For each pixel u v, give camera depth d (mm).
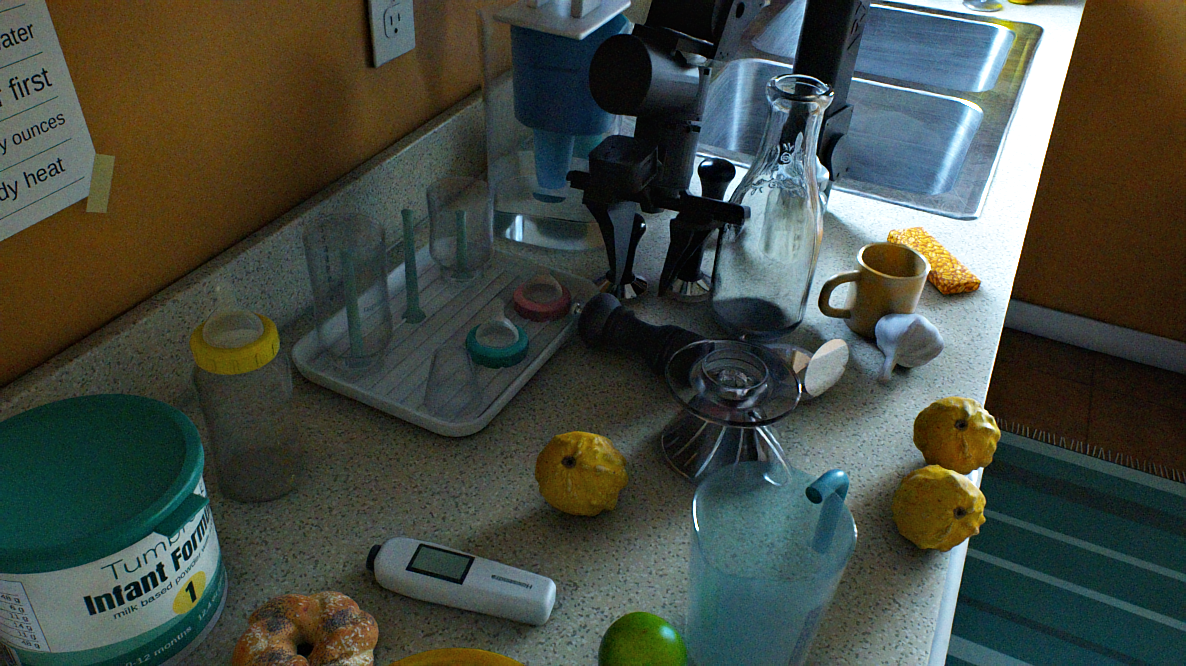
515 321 943
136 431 616
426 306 956
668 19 814
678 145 828
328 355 885
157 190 761
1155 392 2415
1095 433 2279
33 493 572
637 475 791
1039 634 1810
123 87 706
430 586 666
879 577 720
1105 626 1835
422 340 907
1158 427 2309
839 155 1070
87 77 678
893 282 915
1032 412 2327
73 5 654
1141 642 1813
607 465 714
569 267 1038
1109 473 2166
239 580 688
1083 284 2471
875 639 677
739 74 1564
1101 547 1990
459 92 1127
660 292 874
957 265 1055
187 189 789
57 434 611
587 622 673
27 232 672
